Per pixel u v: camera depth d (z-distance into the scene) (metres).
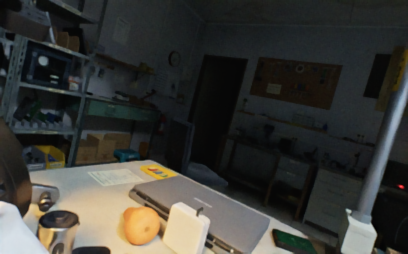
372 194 0.503
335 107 2.953
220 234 0.464
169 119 3.989
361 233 0.473
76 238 0.386
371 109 2.746
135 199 0.569
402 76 0.493
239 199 2.828
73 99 2.242
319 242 0.607
